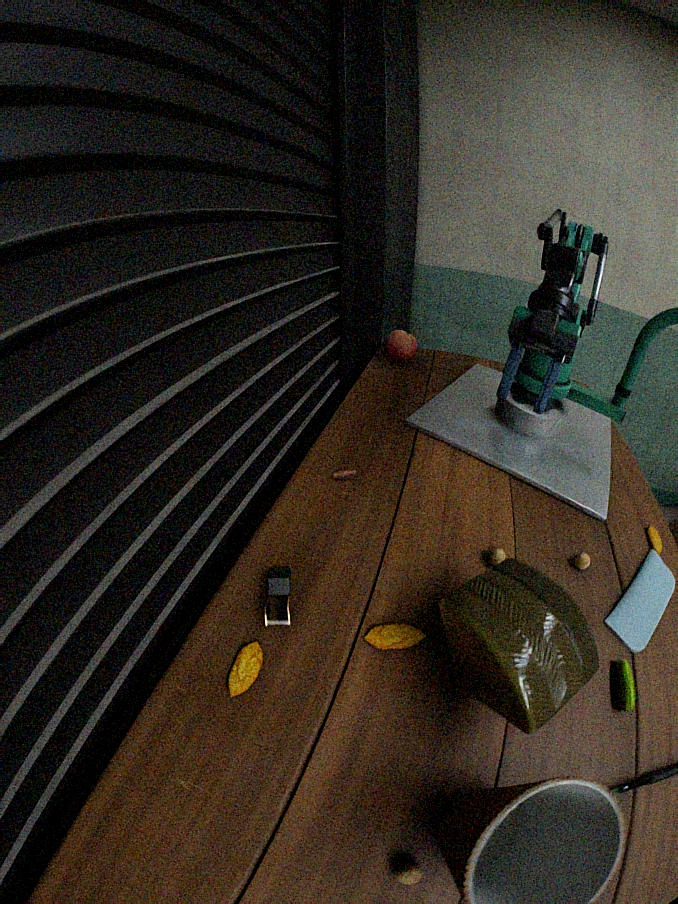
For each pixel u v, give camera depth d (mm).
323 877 89
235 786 150
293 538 360
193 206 276
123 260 225
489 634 177
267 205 402
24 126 80
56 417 207
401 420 554
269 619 276
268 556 340
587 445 469
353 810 138
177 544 392
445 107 793
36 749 141
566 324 254
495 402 586
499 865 74
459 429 511
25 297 150
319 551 345
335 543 354
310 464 465
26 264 141
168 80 158
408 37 487
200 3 106
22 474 182
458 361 780
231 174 306
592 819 59
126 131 159
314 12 242
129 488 296
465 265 1227
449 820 111
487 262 1179
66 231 154
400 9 351
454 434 500
